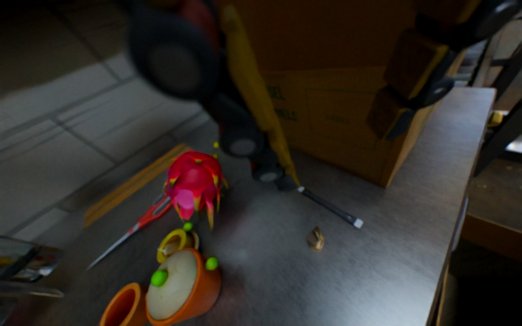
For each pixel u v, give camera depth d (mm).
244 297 204
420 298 157
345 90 187
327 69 187
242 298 204
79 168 499
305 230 238
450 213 197
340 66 174
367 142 212
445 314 596
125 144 556
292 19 174
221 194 321
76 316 258
